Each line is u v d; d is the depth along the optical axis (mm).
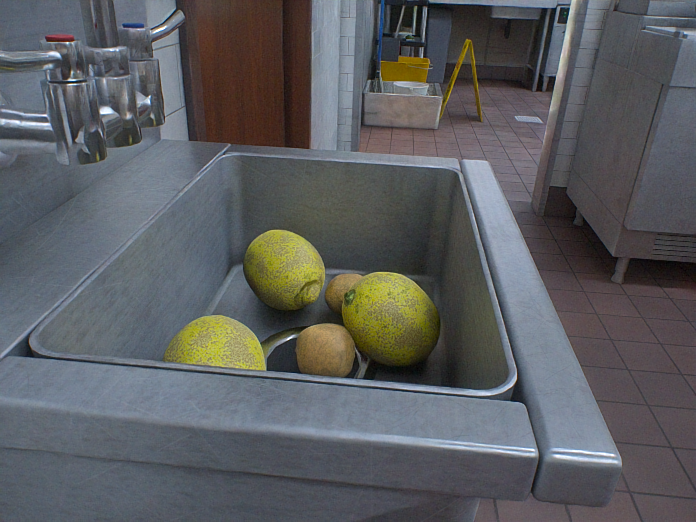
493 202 490
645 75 1930
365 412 248
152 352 433
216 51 1642
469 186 528
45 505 281
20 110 353
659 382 1640
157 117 444
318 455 240
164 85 677
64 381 258
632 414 1513
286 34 1630
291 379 268
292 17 1607
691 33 1732
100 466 264
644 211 1950
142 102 423
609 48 2286
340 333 450
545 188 2717
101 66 373
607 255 2403
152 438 245
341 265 634
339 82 2585
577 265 2306
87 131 348
